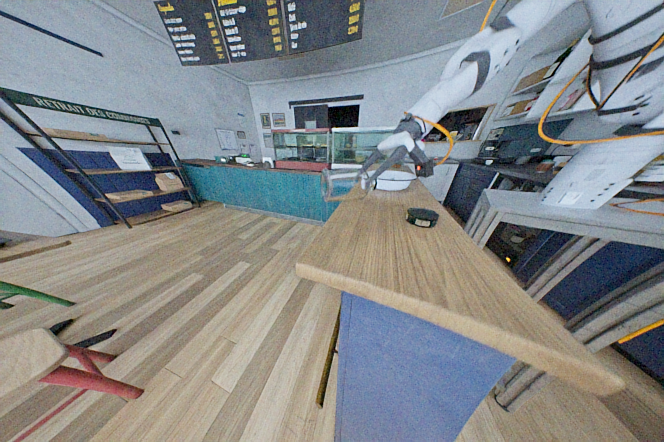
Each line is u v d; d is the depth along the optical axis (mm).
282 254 1888
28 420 967
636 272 1104
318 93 3709
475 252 362
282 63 3165
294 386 913
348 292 330
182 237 2236
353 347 407
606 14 456
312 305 1308
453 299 256
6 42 2060
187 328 1191
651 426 979
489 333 229
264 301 1344
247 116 4327
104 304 1417
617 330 602
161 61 2842
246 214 2916
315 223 2530
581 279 1269
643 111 534
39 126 2150
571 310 1300
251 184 2638
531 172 1770
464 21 2384
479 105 2939
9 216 2116
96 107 2168
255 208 2852
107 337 1187
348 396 522
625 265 1138
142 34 2693
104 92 2427
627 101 549
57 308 1434
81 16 2341
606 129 1936
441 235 422
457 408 346
